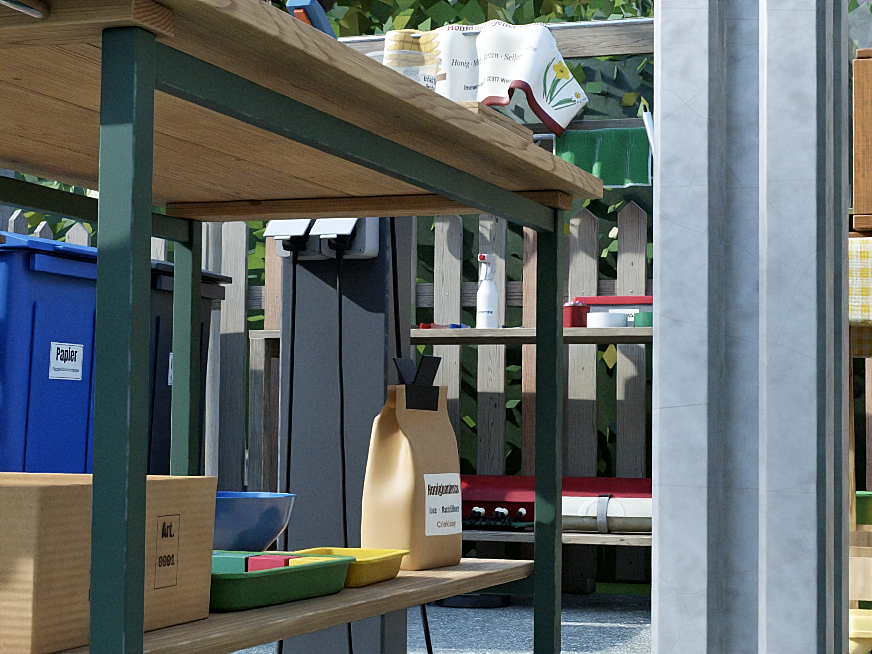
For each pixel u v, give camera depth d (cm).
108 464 123.3
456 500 216.9
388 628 259.7
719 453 34.9
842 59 36.5
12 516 127.7
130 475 123.2
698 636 34.5
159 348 499.5
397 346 241.2
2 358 437.9
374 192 227.5
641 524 457.8
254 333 488.7
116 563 122.7
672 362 34.9
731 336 35.3
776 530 34.1
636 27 502.6
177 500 148.1
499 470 518.0
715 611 34.5
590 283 512.2
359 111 169.2
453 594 196.3
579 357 512.0
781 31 34.6
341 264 256.5
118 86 124.7
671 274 35.0
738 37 35.6
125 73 124.6
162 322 500.5
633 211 509.2
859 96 282.8
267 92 145.6
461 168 205.6
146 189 125.6
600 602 490.2
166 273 500.2
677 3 35.3
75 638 132.5
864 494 424.0
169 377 507.9
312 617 160.4
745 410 35.1
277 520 215.6
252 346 488.7
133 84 124.4
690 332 34.8
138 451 124.2
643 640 402.6
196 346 241.5
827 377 34.2
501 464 517.9
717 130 35.0
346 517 253.5
